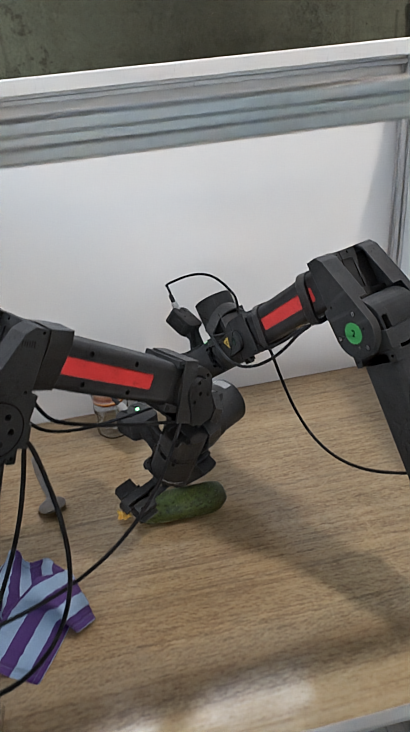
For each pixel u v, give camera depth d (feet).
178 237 3.077
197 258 3.155
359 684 1.877
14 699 1.942
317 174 3.059
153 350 2.052
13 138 0.810
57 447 3.230
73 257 3.018
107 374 1.713
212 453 3.049
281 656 1.990
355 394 3.430
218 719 1.820
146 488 2.324
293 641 2.036
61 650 2.090
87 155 0.837
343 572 2.282
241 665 1.974
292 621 2.108
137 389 1.828
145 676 1.971
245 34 4.656
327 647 2.003
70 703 1.911
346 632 2.048
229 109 0.845
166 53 4.599
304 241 3.231
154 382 1.882
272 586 2.254
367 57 1.833
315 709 1.819
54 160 0.832
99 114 0.814
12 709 1.911
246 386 3.631
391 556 2.330
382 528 2.469
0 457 1.432
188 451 2.154
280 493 2.724
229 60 1.758
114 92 2.620
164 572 2.367
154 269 3.137
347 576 2.263
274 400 3.455
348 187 3.128
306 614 2.128
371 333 1.735
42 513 2.691
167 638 2.094
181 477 2.310
